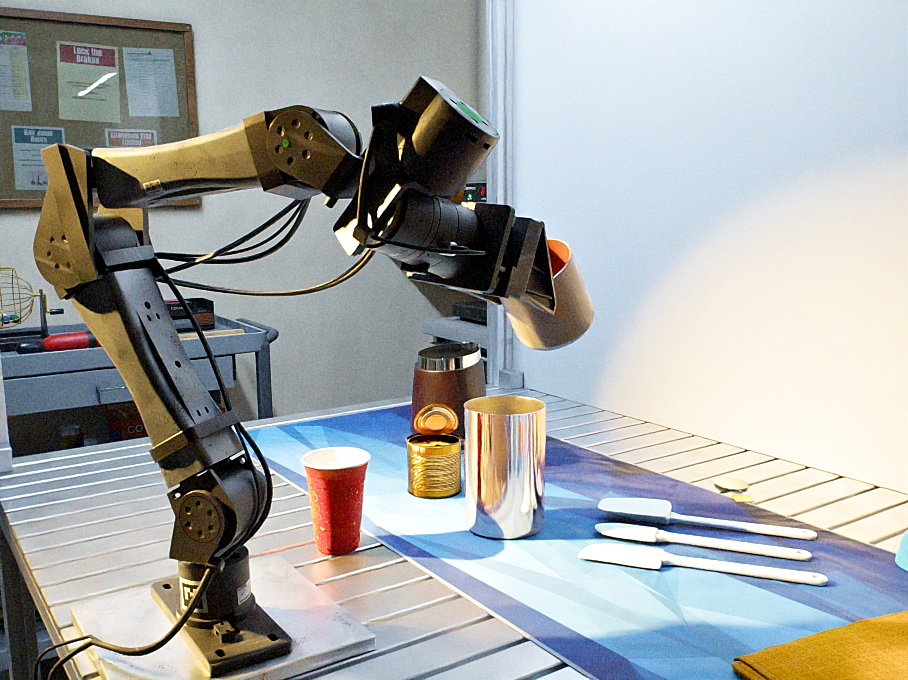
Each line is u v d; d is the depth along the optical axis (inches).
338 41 117.43
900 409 46.67
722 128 54.30
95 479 50.72
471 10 127.56
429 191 25.83
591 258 65.23
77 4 100.19
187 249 110.66
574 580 36.76
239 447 31.60
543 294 30.57
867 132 46.62
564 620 33.32
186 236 110.37
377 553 39.82
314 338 121.63
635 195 60.91
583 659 30.52
